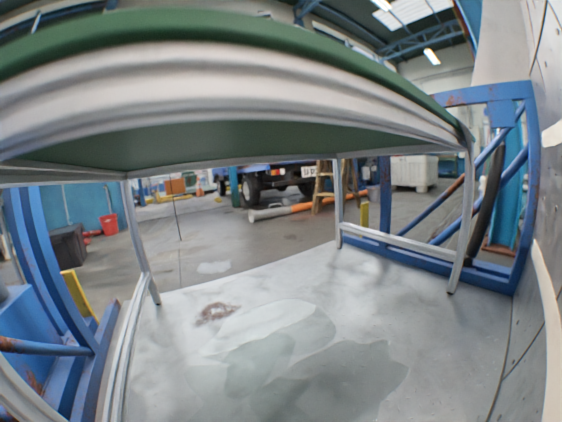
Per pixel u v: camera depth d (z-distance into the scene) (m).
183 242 1.776
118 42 0.056
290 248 1.469
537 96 0.212
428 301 0.616
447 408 0.182
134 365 0.411
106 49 0.055
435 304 0.583
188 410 0.298
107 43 0.052
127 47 0.060
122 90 0.065
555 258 0.141
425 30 3.354
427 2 2.255
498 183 0.501
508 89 0.332
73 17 1.428
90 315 0.537
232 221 2.482
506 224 0.736
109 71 0.061
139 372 0.389
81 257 1.204
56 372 0.205
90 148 0.214
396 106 0.174
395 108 0.178
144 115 0.090
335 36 4.563
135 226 0.719
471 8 0.479
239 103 0.100
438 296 0.621
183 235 2.010
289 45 0.094
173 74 0.082
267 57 0.096
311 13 3.675
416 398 0.256
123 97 0.066
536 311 0.157
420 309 0.589
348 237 1.377
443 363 0.321
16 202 0.325
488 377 0.187
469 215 0.528
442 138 0.249
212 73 0.092
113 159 0.352
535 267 0.245
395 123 0.166
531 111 0.270
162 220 2.898
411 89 0.164
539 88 0.181
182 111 0.101
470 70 3.541
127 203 0.700
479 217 0.602
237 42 0.086
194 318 0.716
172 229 2.293
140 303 0.532
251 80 0.094
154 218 3.125
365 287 0.837
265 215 2.378
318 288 0.897
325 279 0.971
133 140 0.249
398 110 0.181
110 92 0.062
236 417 0.296
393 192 3.495
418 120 0.210
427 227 1.458
